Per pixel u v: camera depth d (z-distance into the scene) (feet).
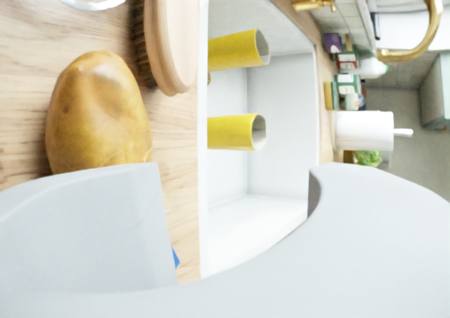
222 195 2.787
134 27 0.777
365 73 3.500
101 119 0.491
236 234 1.863
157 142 0.938
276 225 2.056
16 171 0.518
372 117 2.902
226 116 1.569
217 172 2.700
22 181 0.534
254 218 2.250
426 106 4.480
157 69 0.776
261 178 3.073
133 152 0.563
